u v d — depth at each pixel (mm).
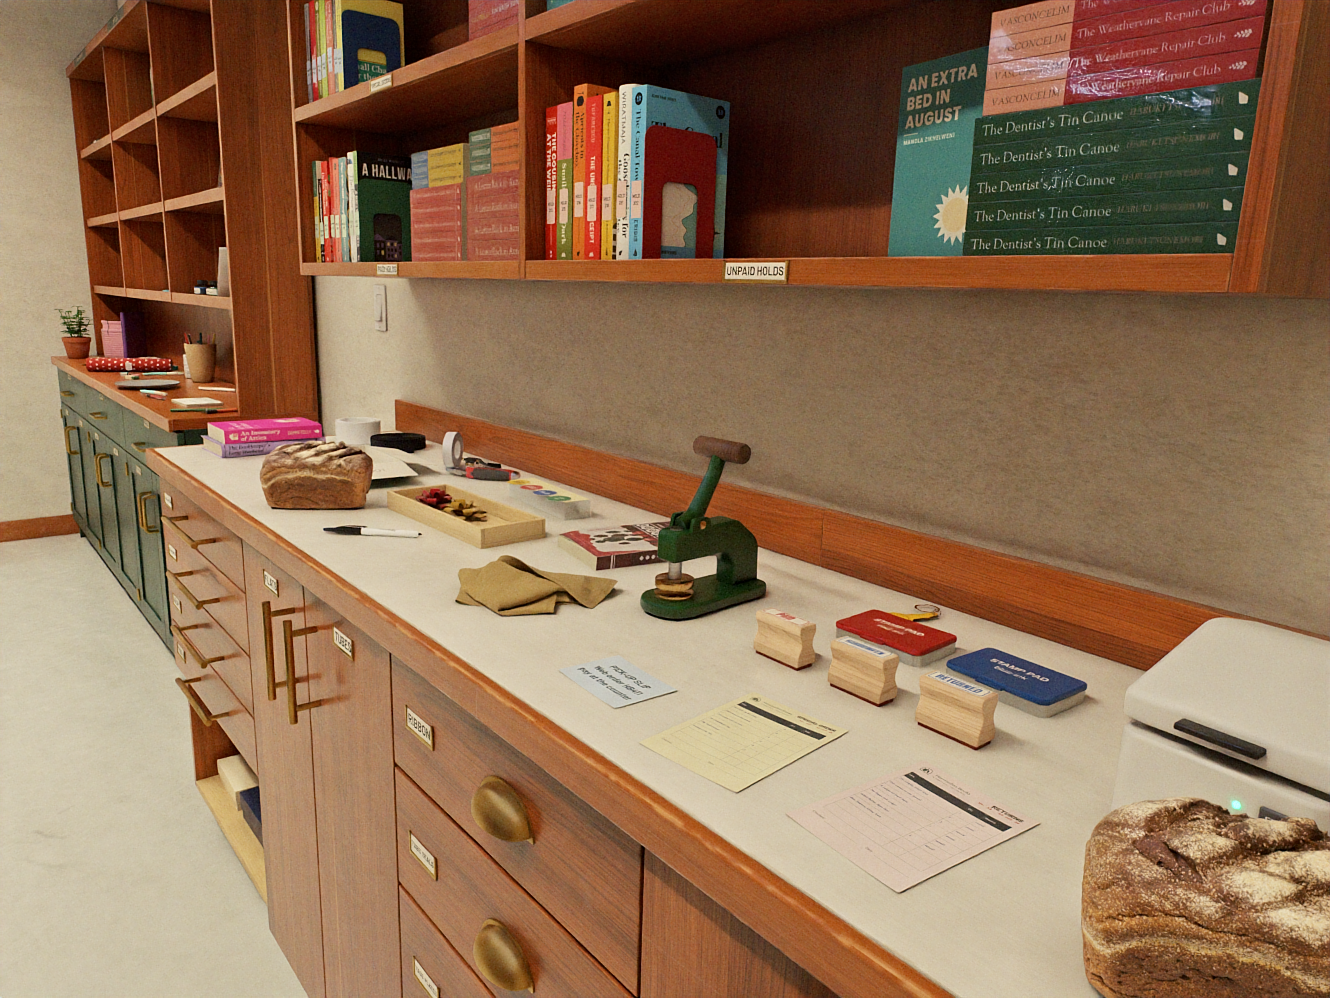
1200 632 669
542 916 857
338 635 1206
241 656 1614
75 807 2229
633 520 1491
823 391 1252
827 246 1206
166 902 1902
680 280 1073
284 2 2501
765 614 937
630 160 1176
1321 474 819
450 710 963
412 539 1338
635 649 954
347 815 1262
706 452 1083
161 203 3121
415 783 1070
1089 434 976
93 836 2117
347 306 2530
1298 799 546
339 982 1379
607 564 1222
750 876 591
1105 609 963
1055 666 945
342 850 1296
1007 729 802
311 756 1360
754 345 1343
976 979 504
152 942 1786
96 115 4233
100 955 1748
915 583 1146
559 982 845
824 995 578
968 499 1098
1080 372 976
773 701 841
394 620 1013
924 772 722
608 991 780
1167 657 649
